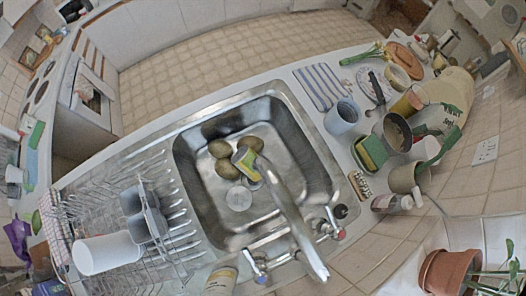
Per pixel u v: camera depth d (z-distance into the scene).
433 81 0.427
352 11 2.197
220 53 1.756
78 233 0.367
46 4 0.614
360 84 0.514
